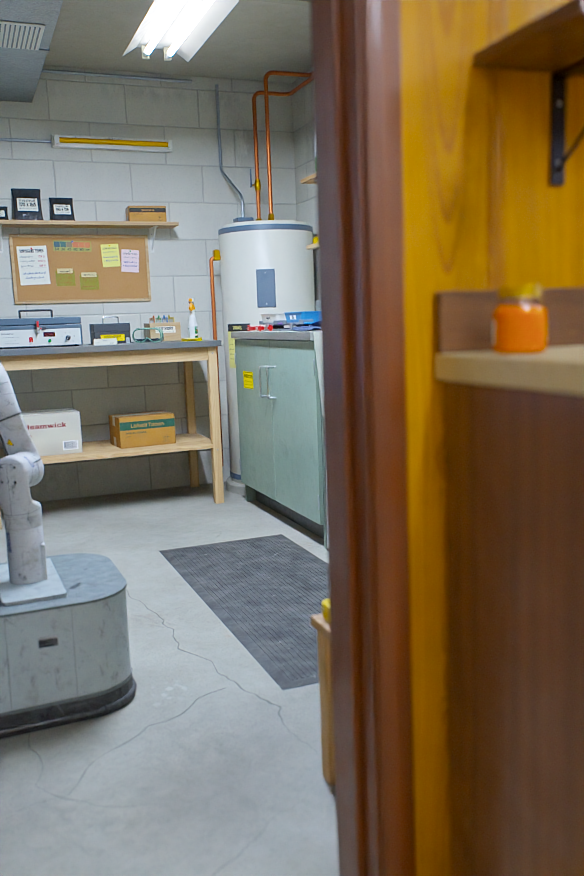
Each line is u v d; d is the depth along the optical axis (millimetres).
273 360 3832
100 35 3989
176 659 2416
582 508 922
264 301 4455
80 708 2059
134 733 1993
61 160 4495
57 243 4526
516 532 1038
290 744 1912
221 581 3106
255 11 3749
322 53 1180
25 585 2144
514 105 1176
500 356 1043
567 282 1245
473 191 1170
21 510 2128
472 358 1087
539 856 1057
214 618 2735
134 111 4600
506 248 1200
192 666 2363
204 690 2207
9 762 1887
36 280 4510
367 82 1082
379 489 1160
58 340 4127
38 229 4495
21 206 4417
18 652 1987
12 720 1999
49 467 4665
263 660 2378
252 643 2502
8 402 2134
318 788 1732
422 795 1263
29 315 4530
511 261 1206
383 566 1177
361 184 1107
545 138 1201
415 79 1117
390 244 1118
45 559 2182
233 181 4845
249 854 1530
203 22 3107
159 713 2088
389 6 1076
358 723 1258
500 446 1054
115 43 4107
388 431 1151
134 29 3923
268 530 3845
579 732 962
